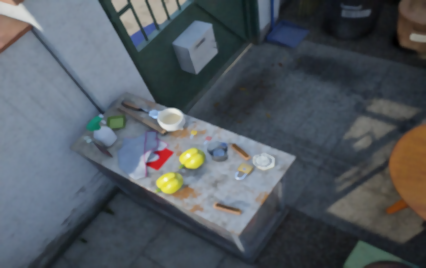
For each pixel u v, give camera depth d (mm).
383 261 1865
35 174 2074
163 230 2618
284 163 1734
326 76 3074
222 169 1783
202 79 3087
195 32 2515
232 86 3220
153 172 1853
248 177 1732
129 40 2115
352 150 2662
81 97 2067
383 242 2284
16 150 1888
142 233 2637
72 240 2709
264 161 1750
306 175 2628
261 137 2876
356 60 3102
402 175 2068
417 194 1994
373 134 2698
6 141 1813
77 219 2629
